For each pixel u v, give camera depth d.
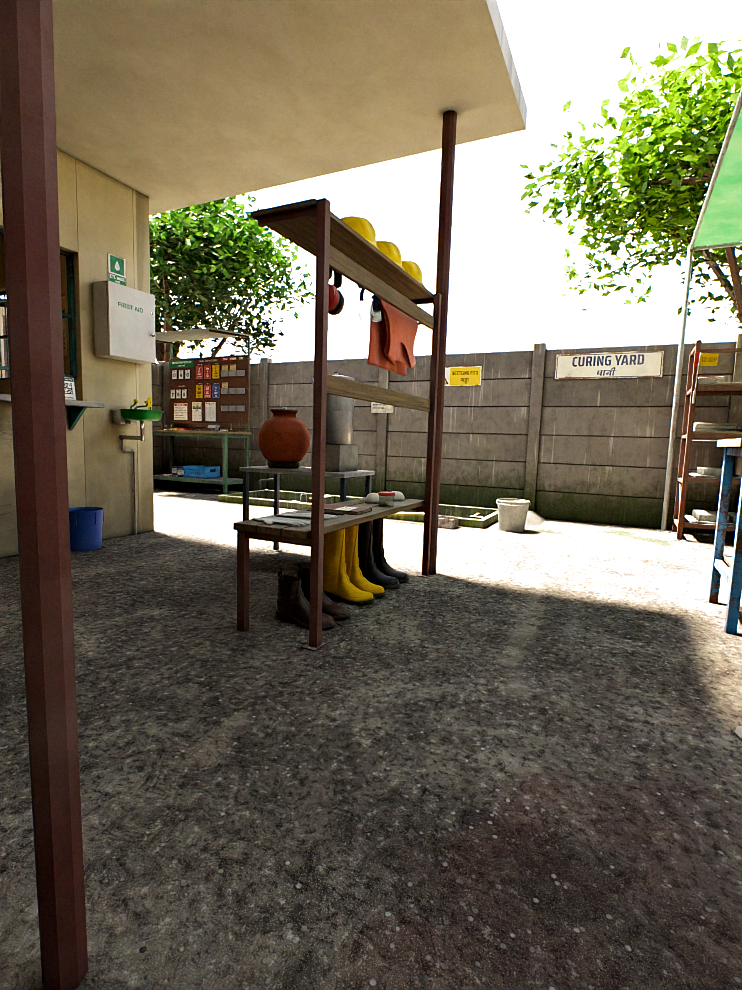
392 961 0.791
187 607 2.395
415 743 1.371
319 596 1.954
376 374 6.388
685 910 0.893
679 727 1.485
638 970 0.787
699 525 4.479
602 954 0.811
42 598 0.658
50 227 0.625
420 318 2.723
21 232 0.605
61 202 3.366
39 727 0.678
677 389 4.873
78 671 1.721
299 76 2.588
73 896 0.722
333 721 1.466
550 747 1.370
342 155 3.304
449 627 2.240
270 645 1.988
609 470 5.326
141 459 4.095
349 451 3.167
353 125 2.983
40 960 0.774
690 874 0.969
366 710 1.531
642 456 5.187
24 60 0.587
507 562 3.505
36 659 0.667
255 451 7.307
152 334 3.862
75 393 3.640
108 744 1.323
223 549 3.641
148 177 3.659
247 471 3.254
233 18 2.235
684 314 4.793
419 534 4.462
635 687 1.728
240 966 0.776
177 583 2.776
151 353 3.905
